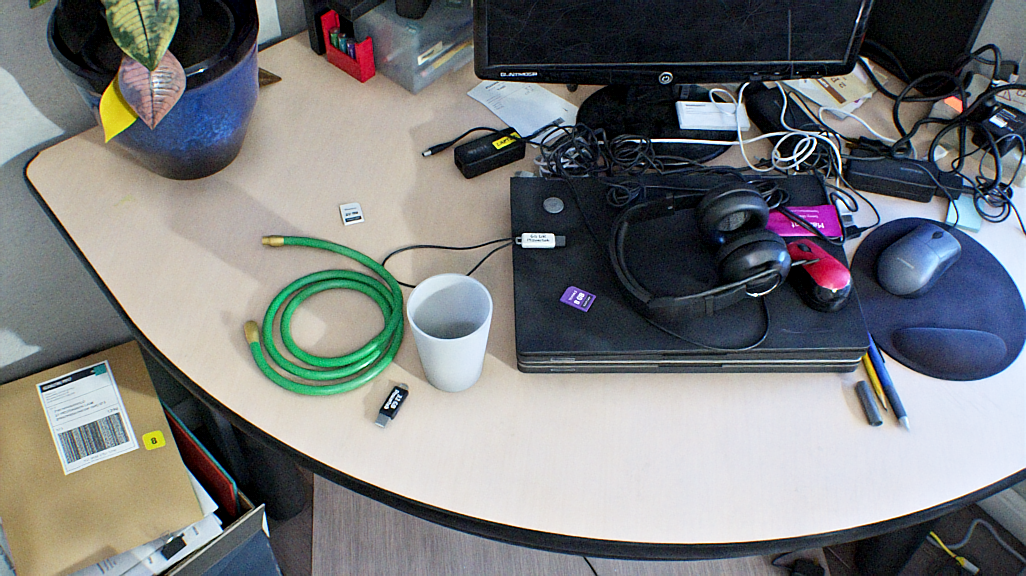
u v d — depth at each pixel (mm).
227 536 1474
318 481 1891
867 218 1294
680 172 1327
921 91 1423
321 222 1277
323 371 1131
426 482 1061
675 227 1213
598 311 1136
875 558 1716
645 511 1045
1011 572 1804
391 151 1354
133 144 1219
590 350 1104
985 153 1292
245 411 1110
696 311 1105
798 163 1290
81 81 1138
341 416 1108
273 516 1808
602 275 1167
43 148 1371
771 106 1372
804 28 1275
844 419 1114
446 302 1113
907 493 1061
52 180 1314
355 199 1301
